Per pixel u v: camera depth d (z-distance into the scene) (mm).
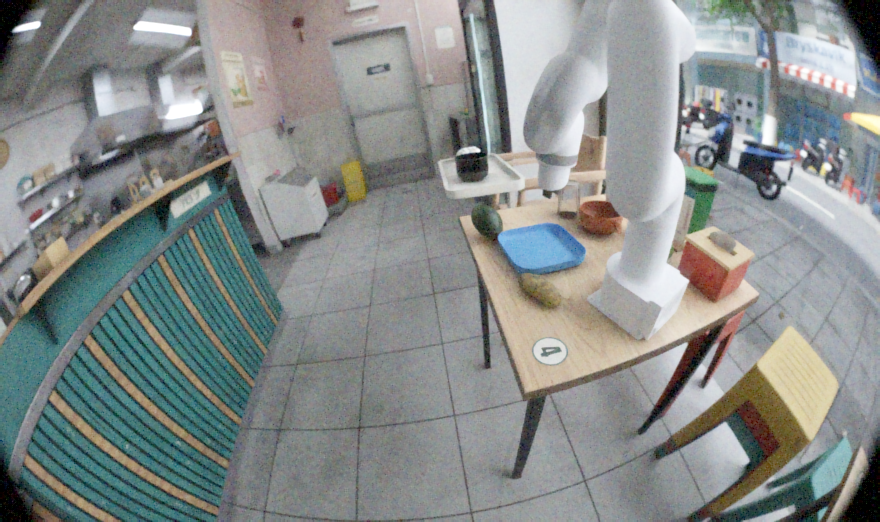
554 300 465
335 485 813
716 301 380
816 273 890
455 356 1290
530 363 396
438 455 896
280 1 2183
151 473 414
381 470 864
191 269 921
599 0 226
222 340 1031
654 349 356
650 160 223
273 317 1516
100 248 468
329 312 1706
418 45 2777
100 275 460
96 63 1127
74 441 193
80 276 378
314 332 1565
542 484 730
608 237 639
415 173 3758
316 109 3037
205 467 668
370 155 3561
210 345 944
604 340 398
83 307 375
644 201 251
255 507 697
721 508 306
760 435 285
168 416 609
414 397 1132
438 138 3431
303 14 2351
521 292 533
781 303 912
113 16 741
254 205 2313
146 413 509
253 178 2247
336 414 1092
